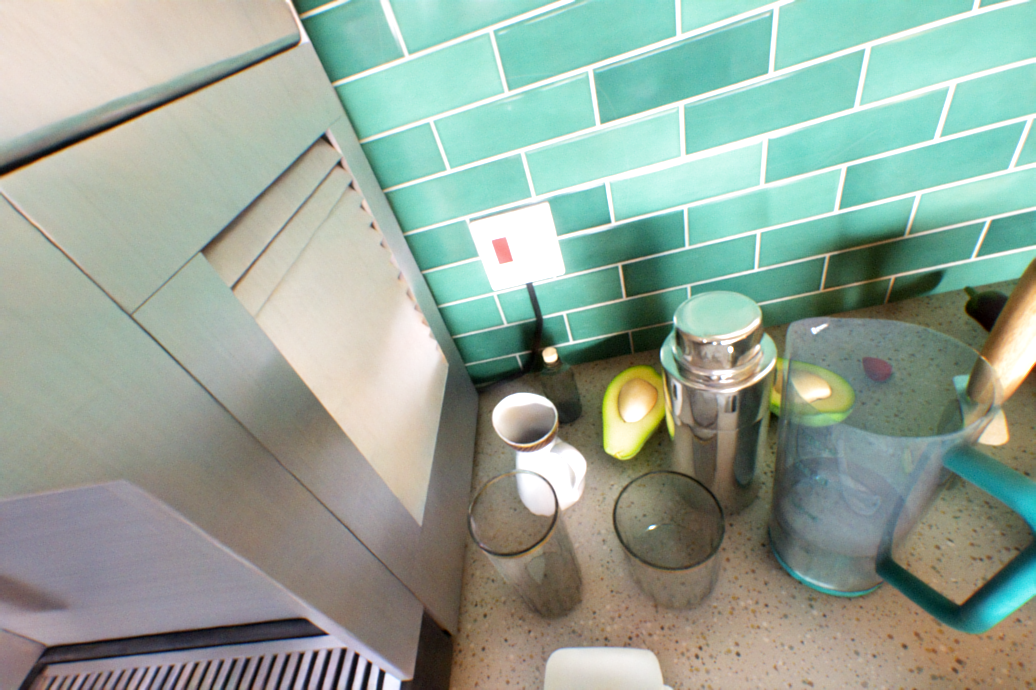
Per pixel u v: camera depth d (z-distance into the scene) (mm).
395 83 413
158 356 187
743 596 378
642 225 496
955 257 513
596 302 563
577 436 544
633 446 479
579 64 400
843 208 479
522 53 395
